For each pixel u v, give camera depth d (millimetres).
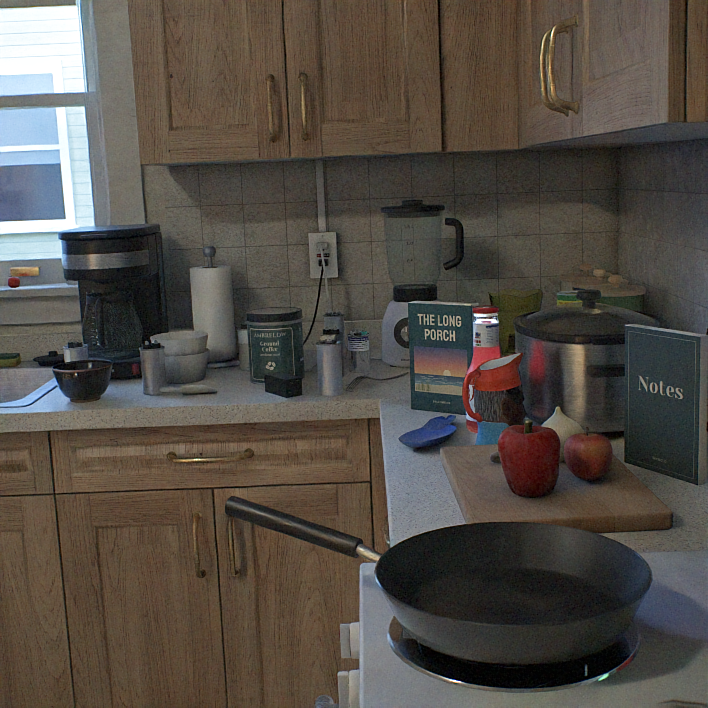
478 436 1664
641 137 1704
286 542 2161
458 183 2612
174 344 2266
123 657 2210
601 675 904
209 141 2286
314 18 2238
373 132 2281
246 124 2285
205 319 2471
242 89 2271
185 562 2168
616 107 1333
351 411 2069
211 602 2184
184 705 2233
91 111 2638
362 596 1102
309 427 2116
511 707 862
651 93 1171
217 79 2263
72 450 2131
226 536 2158
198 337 2282
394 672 931
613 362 1635
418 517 1345
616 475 1416
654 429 1487
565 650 886
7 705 2229
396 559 1055
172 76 2269
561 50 1692
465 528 1116
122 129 2579
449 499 1413
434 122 2276
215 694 2221
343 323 2515
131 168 2596
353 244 2641
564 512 1274
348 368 2398
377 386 2182
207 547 2162
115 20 2533
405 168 2606
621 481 1389
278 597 2183
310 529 1088
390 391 2126
